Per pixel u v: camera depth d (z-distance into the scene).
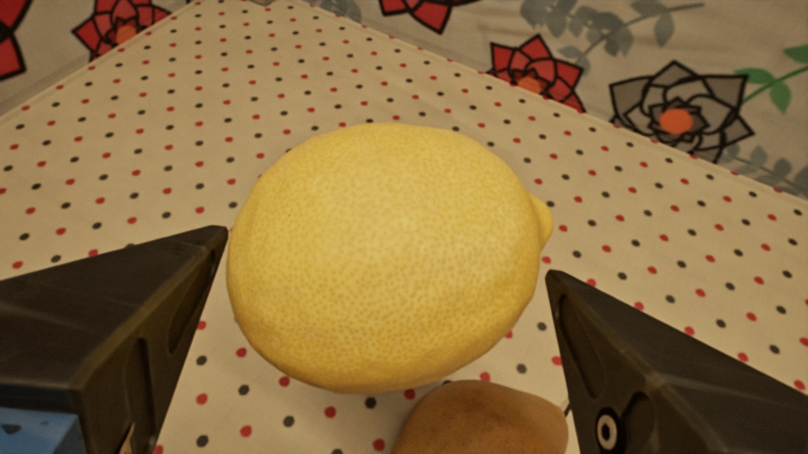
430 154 0.093
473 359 0.101
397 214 0.086
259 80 0.391
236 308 0.097
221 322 0.270
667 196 0.337
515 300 0.096
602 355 0.089
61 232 0.300
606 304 0.101
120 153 0.340
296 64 0.404
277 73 0.397
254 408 0.245
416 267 0.085
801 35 0.277
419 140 0.096
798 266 0.307
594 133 0.370
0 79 0.345
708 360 0.082
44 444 0.051
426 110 0.378
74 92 0.374
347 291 0.084
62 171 0.328
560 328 0.107
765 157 0.334
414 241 0.085
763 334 0.279
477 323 0.092
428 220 0.086
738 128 0.330
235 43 0.418
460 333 0.091
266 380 0.253
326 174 0.090
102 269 0.080
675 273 0.301
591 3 0.325
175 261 0.088
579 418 0.094
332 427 0.241
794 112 0.306
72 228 0.302
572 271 0.298
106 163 0.334
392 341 0.088
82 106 0.365
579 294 0.104
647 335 0.089
